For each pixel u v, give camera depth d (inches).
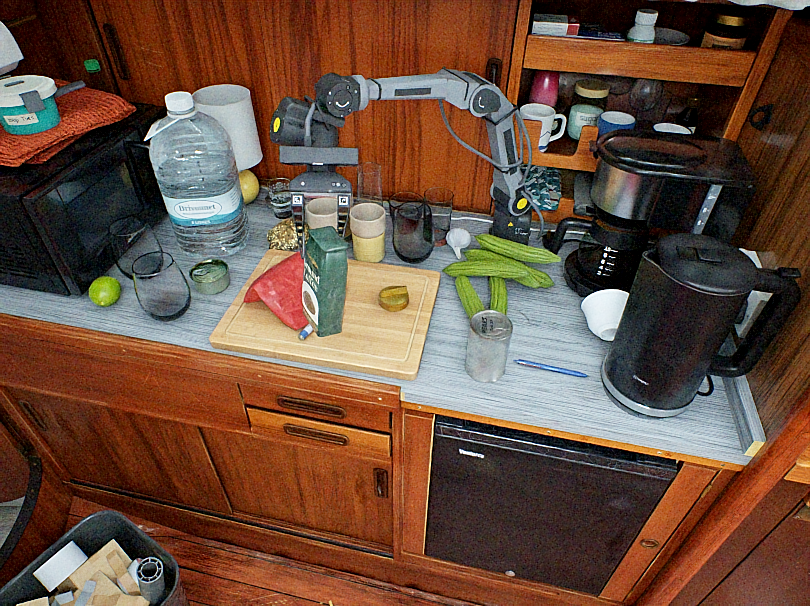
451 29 44.08
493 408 36.47
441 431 39.93
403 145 51.68
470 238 49.37
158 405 46.94
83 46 52.17
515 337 41.53
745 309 35.83
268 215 53.98
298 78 49.65
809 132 33.65
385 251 49.68
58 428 55.32
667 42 48.57
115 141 44.72
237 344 39.39
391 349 39.22
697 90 53.55
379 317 41.75
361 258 47.73
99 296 41.98
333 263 32.46
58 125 42.41
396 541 53.79
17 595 43.10
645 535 43.31
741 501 35.62
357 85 34.42
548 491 41.94
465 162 51.41
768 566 40.91
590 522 43.49
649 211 38.87
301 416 43.37
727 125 44.00
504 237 49.70
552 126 49.38
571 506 42.59
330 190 35.27
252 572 62.06
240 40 49.17
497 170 45.84
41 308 43.28
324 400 40.45
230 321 41.22
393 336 40.22
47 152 41.45
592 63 43.15
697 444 34.50
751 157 41.33
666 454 35.79
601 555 46.49
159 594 42.47
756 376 35.43
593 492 40.70
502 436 38.92
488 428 40.19
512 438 38.80
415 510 49.15
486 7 42.47
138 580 40.14
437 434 40.41
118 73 53.89
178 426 49.54
